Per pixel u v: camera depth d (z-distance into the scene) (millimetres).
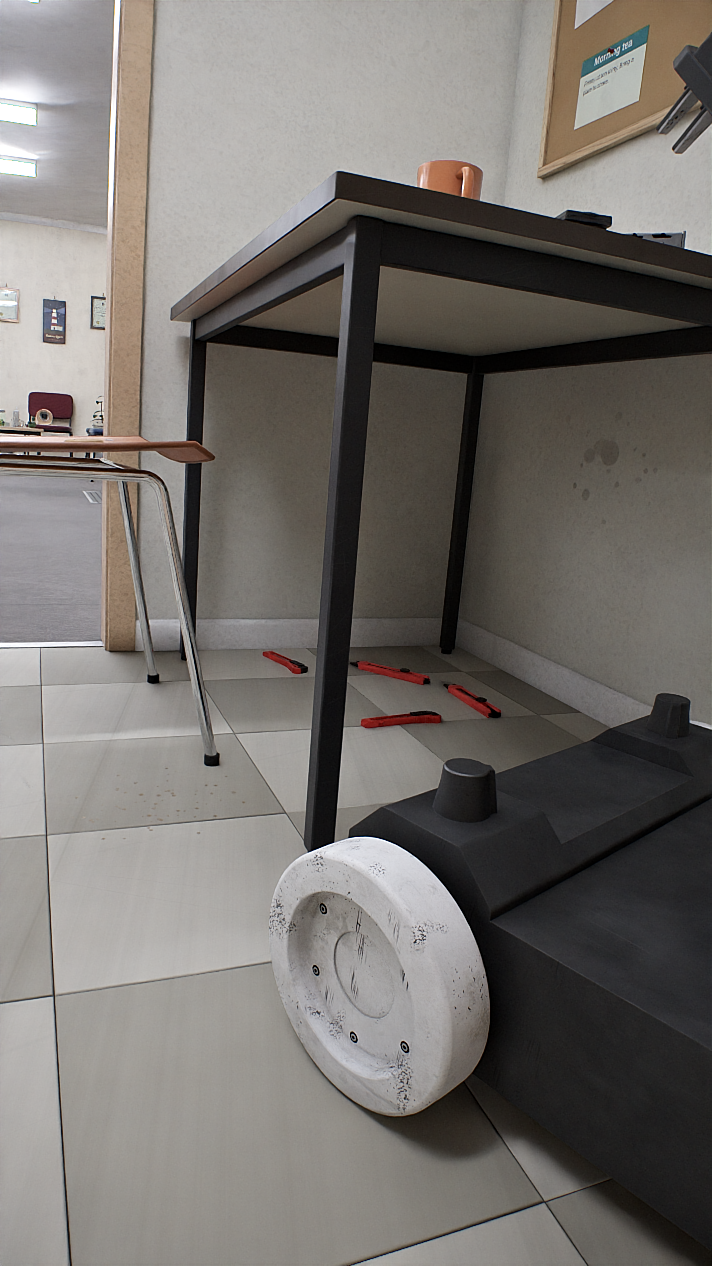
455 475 2007
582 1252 493
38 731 1291
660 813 734
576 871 636
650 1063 477
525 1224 511
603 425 1566
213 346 1722
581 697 1622
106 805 1057
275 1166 542
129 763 1198
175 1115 577
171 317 1621
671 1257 492
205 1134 563
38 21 4114
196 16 1549
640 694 1481
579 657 1648
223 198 1654
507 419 1885
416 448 1951
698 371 1334
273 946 655
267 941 796
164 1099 591
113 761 1200
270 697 1561
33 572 2657
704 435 1326
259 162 1662
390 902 544
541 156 1703
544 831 635
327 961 631
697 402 1339
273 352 1771
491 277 856
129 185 1570
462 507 1917
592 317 1230
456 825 610
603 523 1572
